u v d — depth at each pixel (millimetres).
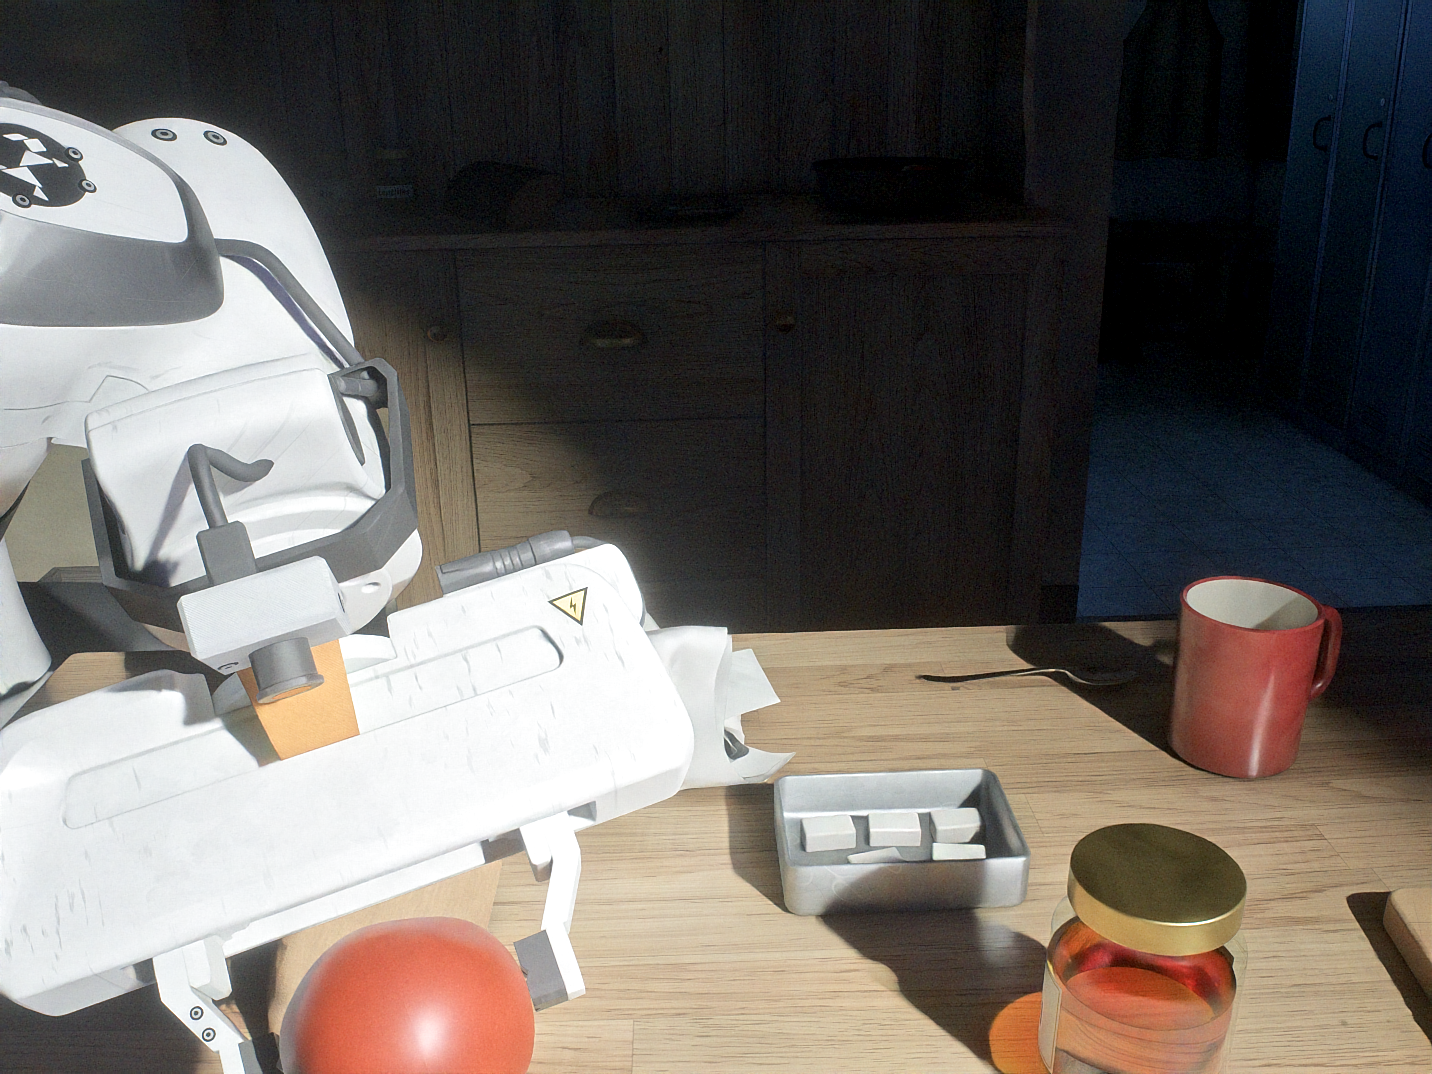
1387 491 3463
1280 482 3548
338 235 1899
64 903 331
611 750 363
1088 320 2417
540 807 355
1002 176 2222
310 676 316
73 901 332
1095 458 3776
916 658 884
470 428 1998
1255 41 5022
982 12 2198
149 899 334
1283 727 717
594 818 383
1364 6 3527
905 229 1899
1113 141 2301
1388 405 3502
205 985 333
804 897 618
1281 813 697
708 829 696
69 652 1170
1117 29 2232
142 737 353
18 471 392
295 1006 311
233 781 351
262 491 353
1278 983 570
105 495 333
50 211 342
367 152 2247
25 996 322
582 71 2212
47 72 2194
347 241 1877
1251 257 5387
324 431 341
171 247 367
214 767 355
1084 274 2386
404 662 372
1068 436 2498
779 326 1925
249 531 365
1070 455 2512
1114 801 713
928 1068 529
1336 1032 540
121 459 322
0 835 334
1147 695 828
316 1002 305
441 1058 301
